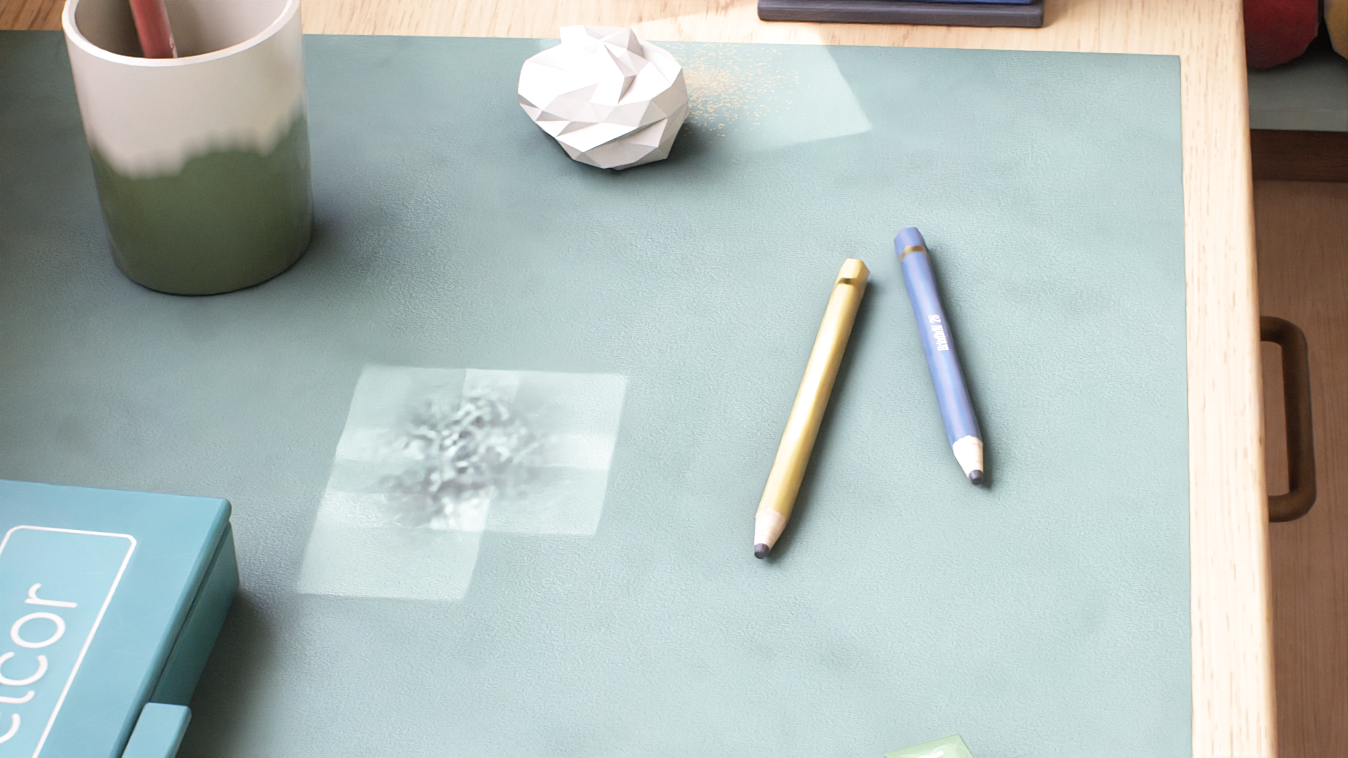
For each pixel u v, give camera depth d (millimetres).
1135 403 1166
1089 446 1149
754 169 1290
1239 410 1162
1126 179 1276
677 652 1074
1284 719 2147
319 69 1360
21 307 1237
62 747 997
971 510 1124
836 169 1288
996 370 1184
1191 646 1067
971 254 1241
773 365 1191
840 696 1054
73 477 1156
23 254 1265
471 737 1046
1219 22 1365
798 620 1084
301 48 1216
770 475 1134
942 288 1224
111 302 1237
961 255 1240
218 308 1232
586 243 1255
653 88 1274
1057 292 1220
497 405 1179
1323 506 2315
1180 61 1342
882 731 1041
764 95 1332
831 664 1066
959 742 1017
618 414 1173
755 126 1314
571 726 1048
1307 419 1318
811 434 1149
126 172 1210
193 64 1176
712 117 1320
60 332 1224
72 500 1090
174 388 1194
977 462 1133
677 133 1312
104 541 1073
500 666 1072
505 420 1172
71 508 1087
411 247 1258
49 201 1292
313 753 1043
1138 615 1079
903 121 1313
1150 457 1143
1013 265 1234
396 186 1290
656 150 1281
